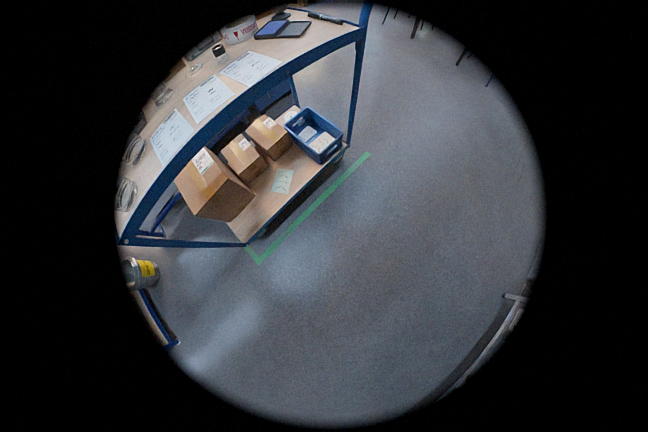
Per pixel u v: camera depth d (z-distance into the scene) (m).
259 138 0.818
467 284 0.970
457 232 1.041
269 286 1.010
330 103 1.261
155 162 0.264
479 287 0.960
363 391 0.852
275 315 0.974
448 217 1.063
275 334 0.949
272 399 0.843
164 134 0.276
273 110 1.265
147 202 0.257
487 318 0.908
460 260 1.004
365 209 1.088
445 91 1.288
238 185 0.711
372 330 0.942
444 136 1.186
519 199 1.071
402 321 0.946
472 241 1.025
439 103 1.255
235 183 0.686
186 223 1.102
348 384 0.868
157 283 1.014
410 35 1.505
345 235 1.060
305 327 0.957
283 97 1.290
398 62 1.369
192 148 0.277
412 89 1.287
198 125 0.275
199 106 0.285
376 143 1.179
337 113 1.239
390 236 1.051
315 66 1.365
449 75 1.342
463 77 1.345
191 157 0.289
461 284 0.973
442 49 1.454
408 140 1.180
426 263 1.011
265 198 0.890
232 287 1.011
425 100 1.260
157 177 0.248
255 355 0.918
